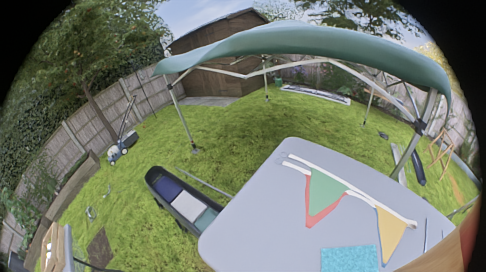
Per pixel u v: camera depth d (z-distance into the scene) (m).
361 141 1.538
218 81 3.092
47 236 0.380
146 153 2.255
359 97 2.449
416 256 0.175
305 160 0.502
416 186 0.891
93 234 1.346
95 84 2.376
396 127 1.653
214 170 1.603
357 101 2.473
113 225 1.370
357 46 0.246
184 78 3.636
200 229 1.162
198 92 3.809
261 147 1.759
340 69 2.425
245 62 2.592
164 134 2.542
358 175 0.413
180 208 1.329
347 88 2.523
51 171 1.773
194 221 1.238
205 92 3.647
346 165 0.452
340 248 0.291
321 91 2.875
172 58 0.945
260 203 0.427
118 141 2.429
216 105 3.042
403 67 0.157
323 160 0.487
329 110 2.190
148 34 1.468
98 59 1.600
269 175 0.487
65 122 1.740
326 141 1.652
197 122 2.583
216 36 2.053
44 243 0.344
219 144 1.910
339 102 2.386
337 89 2.959
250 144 1.834
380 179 0.379
